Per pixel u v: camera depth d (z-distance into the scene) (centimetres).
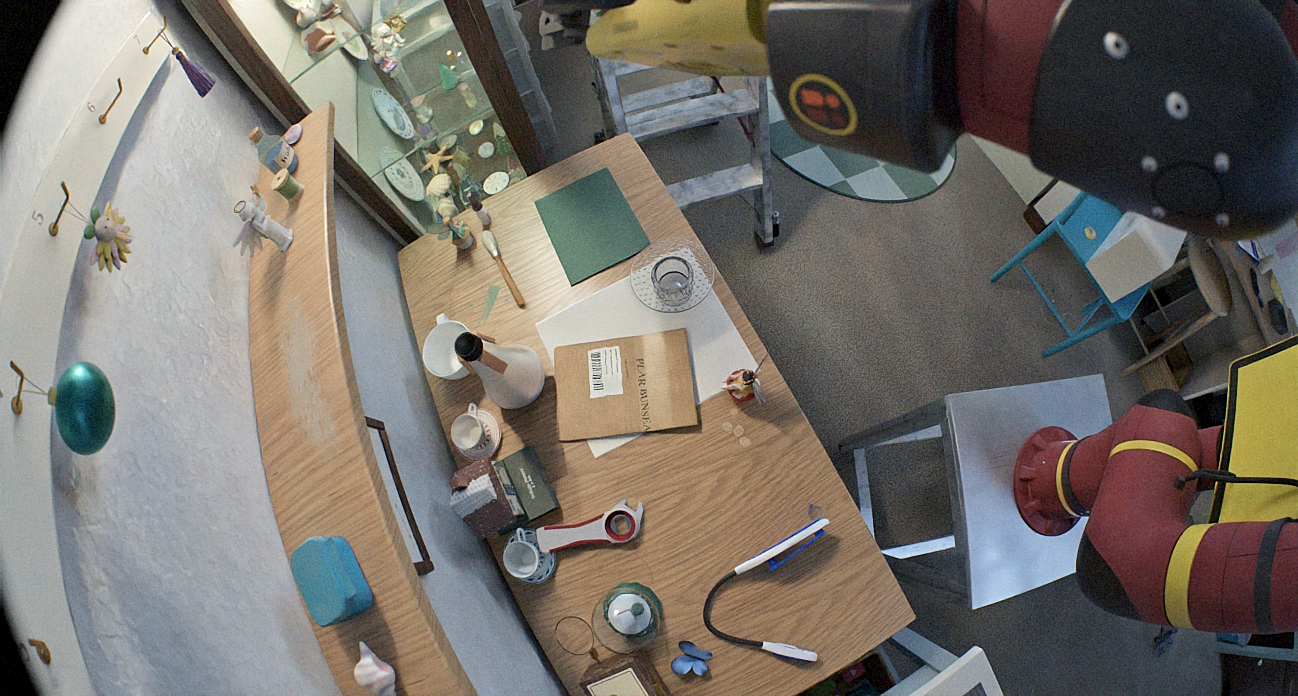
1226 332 116.0
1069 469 58.7
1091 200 118.5
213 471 20.3
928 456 141.0
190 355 20.8
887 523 135.3
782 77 12.0
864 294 155.7
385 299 65.5
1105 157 8.5
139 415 13.8
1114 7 5.6
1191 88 5.1
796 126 13.9
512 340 69.5
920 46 8.7
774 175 168.4
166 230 18.8
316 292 30.6
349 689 22.2
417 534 44.4
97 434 7.6
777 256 158.7
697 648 58.0
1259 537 16.2
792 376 147.4
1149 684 111.1
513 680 47.3
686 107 111.5
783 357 149.0
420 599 25.3
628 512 61.4
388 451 46.7
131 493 11.2
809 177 168.1
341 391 28.4
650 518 62.9
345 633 23.5
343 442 27.4
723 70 20.4
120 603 6.9
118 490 10.0
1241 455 27.4
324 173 34.3
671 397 66.4
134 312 14.5
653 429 65.7
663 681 56.5
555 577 60.2
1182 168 6.7
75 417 5.9
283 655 18.9
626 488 64.0
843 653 57.9
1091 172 9.4
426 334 69.5
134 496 11.4
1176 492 31.6
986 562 65.7
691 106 111.6
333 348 29.3
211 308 24.6
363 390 49.1
